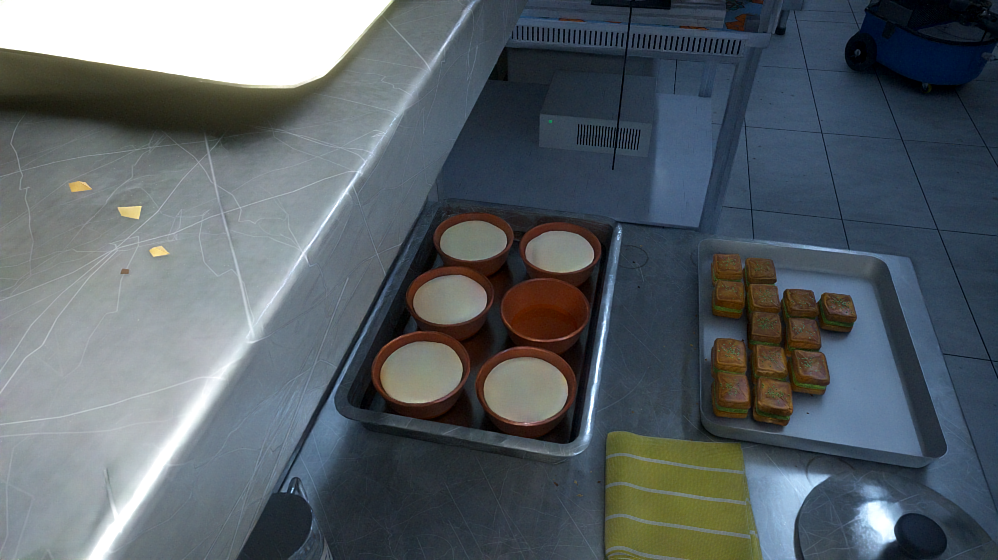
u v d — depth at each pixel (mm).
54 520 77
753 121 2904
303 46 100
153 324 99
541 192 2139
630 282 901
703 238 967
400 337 765
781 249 907
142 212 120
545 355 748
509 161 2275
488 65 215
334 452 714
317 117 144
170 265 109
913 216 2399
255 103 148
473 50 195
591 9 1601
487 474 692
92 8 101
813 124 2875
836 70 3237
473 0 193
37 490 80
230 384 94
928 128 2832
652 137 2373
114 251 112
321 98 150
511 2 236
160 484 82
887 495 651
